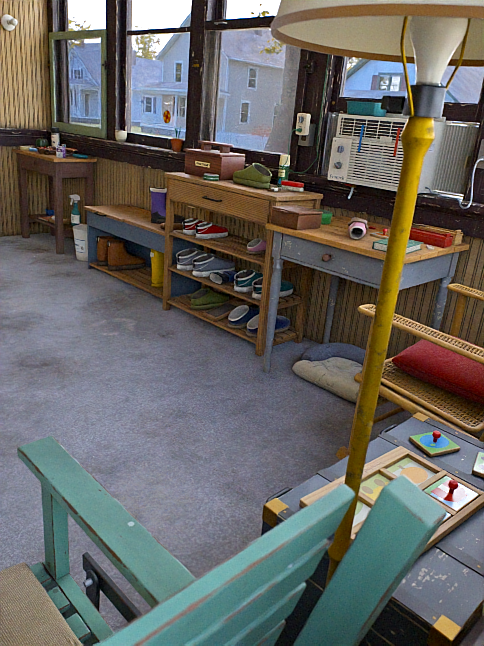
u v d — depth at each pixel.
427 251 2.199
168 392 2.464
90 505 0.783
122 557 0.702
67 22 4.604
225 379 2.632
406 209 0.601
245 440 2.152
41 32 4.601
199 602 0.310
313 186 2.939
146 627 0.290
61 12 4.583
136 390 2.456
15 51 4.508
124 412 2.272
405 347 2.760
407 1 0.411
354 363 2.724
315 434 2.236
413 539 0.386
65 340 2.902
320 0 0.456
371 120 2.531
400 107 0.585
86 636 0.849
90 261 4.161
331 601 0.457
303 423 2.309
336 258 2.287
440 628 0.861
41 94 4.760
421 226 2.455
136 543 0.726
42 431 2.093
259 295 2.891
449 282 2.529
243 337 2.987
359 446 0.710
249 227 3.381
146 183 4.052
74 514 0.771
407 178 0.591
